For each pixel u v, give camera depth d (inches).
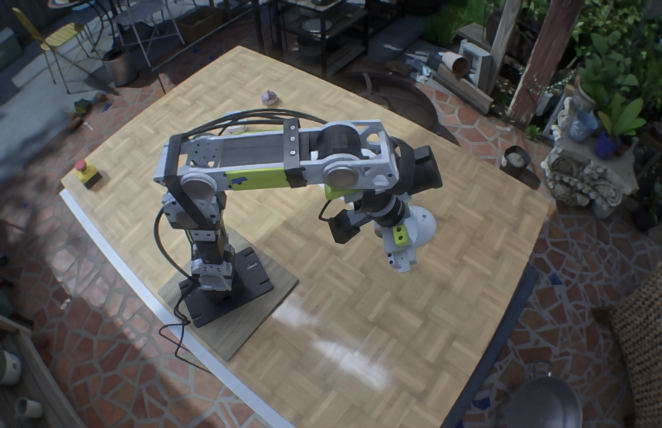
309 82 50.40
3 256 66.96
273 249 35.79
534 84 78.29
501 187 39.38
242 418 52.67
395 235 21.84
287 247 35.89
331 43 99.90
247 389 28.41
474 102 91.23
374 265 34.57
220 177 17.38
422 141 43.47
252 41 112.99
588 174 61.14
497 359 56.46
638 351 44.73
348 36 112.92
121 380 55.36
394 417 26.71
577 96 63.61
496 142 84.95
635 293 47.04
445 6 128.14
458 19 116.50
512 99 94.74
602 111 58.96
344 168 16.55
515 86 98.37
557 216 72.42
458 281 33.29
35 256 69.47
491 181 39.89
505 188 39.29
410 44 110.21
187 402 53.88
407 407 27.12
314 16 90.13
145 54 102.13
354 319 31.68
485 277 33.37
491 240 35.61
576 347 55.96
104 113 96.29
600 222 71.05
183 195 17.73
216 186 17.71
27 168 85.62
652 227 66.51
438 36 109.32
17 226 74.36
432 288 33.03
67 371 55.43
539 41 69.55
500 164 77.62
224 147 17.96
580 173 64.77
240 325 31.02
